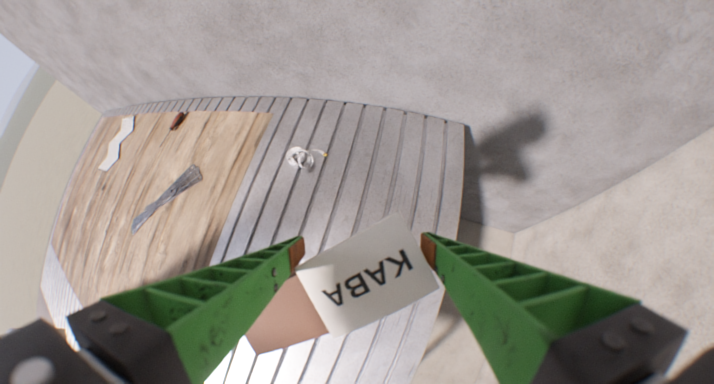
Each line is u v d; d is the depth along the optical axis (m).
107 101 1.177
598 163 0.302
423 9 0.292
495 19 0.231
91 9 0.388
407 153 0.455
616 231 0.272
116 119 0.940
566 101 0.262
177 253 0.524
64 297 0.644
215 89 0.794
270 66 0.602
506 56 0.283
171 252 0.530
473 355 0.857
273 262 0.087
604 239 0.322
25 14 0.306
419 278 0.090
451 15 0.275
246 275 0.068
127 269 0.560
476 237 1.079
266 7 0.399
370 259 0.097
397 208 0.424
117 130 0.882
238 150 0.577
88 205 0.758
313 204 0.473
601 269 0.308
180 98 0.929
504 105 0.394
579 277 0.406
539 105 0.325
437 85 0.455
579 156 0.342
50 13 0.353
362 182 0.461
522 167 0.539
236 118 0.623
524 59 0.261
